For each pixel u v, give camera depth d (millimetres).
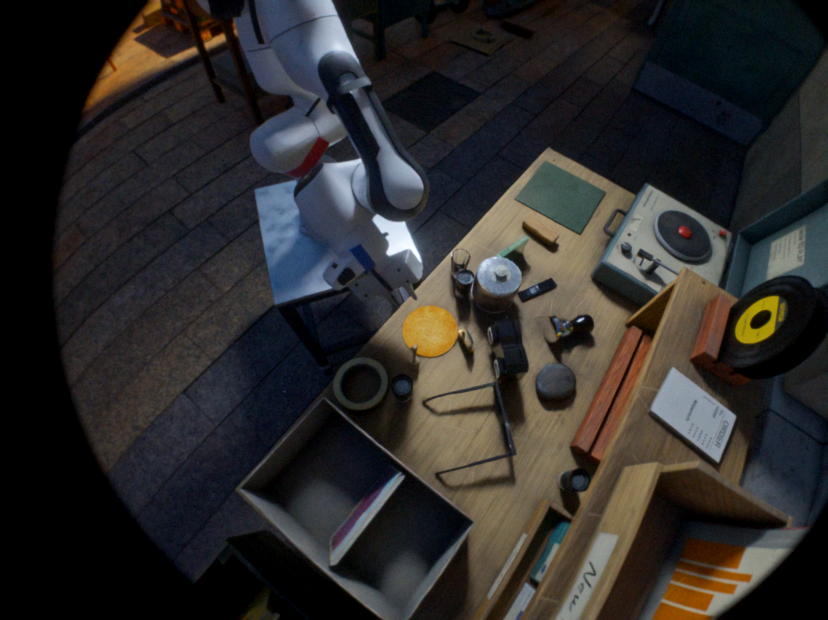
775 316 490
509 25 3160
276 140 703
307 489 603
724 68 2446
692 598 333
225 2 462
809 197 791
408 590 543
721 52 2383
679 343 587
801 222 825
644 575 397
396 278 671
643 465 426
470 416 713
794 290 488
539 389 738
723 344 555
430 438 682
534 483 663
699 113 2774
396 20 2532
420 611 531
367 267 624
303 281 956
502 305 803
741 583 297
